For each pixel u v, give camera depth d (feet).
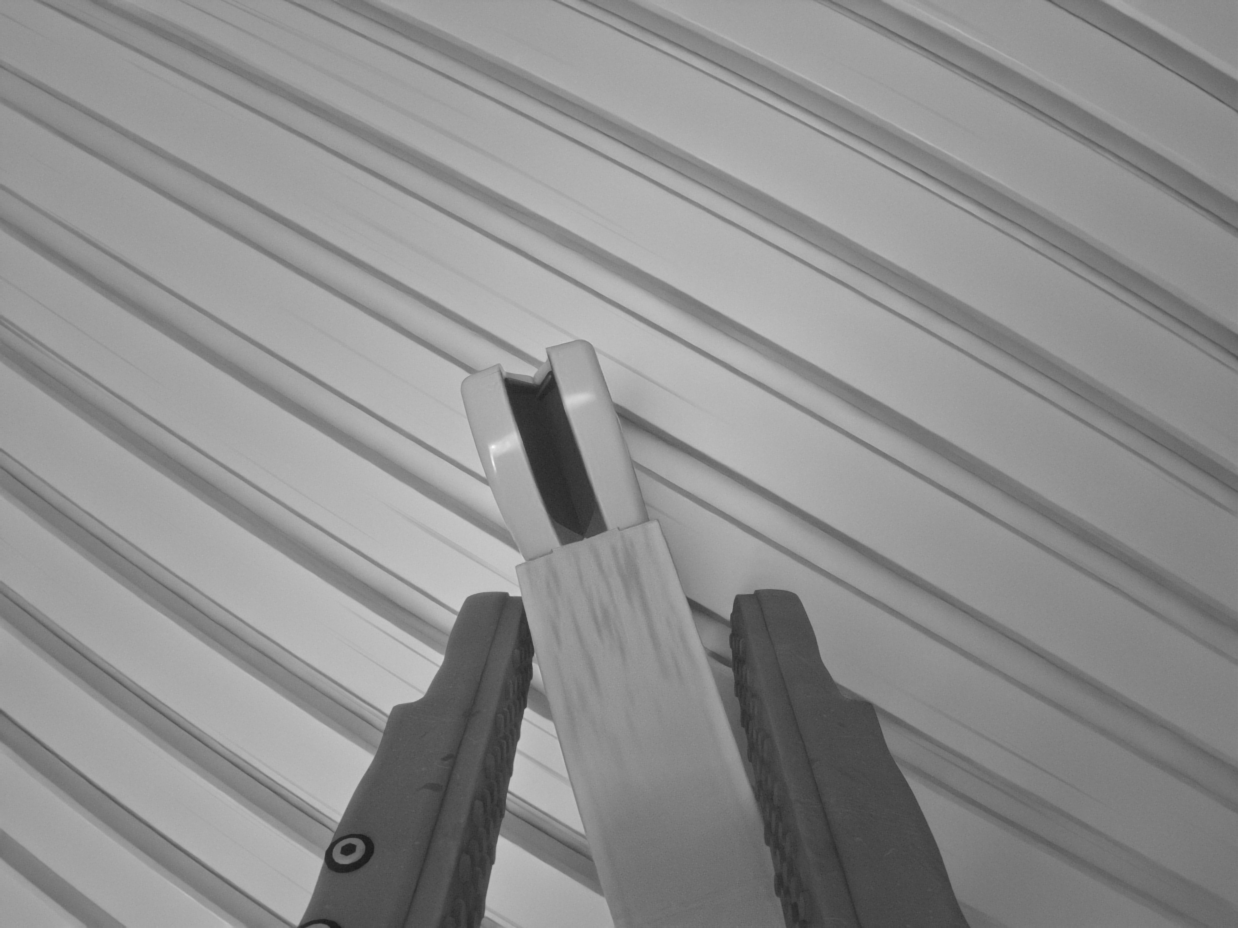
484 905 0.291
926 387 0.591
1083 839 0.602
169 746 0.624
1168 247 0.582
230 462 0.627
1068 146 0.591
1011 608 0.578
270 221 0.676
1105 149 0.627
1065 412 0.583
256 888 0.609
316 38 0.640
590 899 0.590
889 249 0.597
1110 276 0.615
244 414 0.628
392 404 0.619
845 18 0.608
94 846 0.621
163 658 0.623
